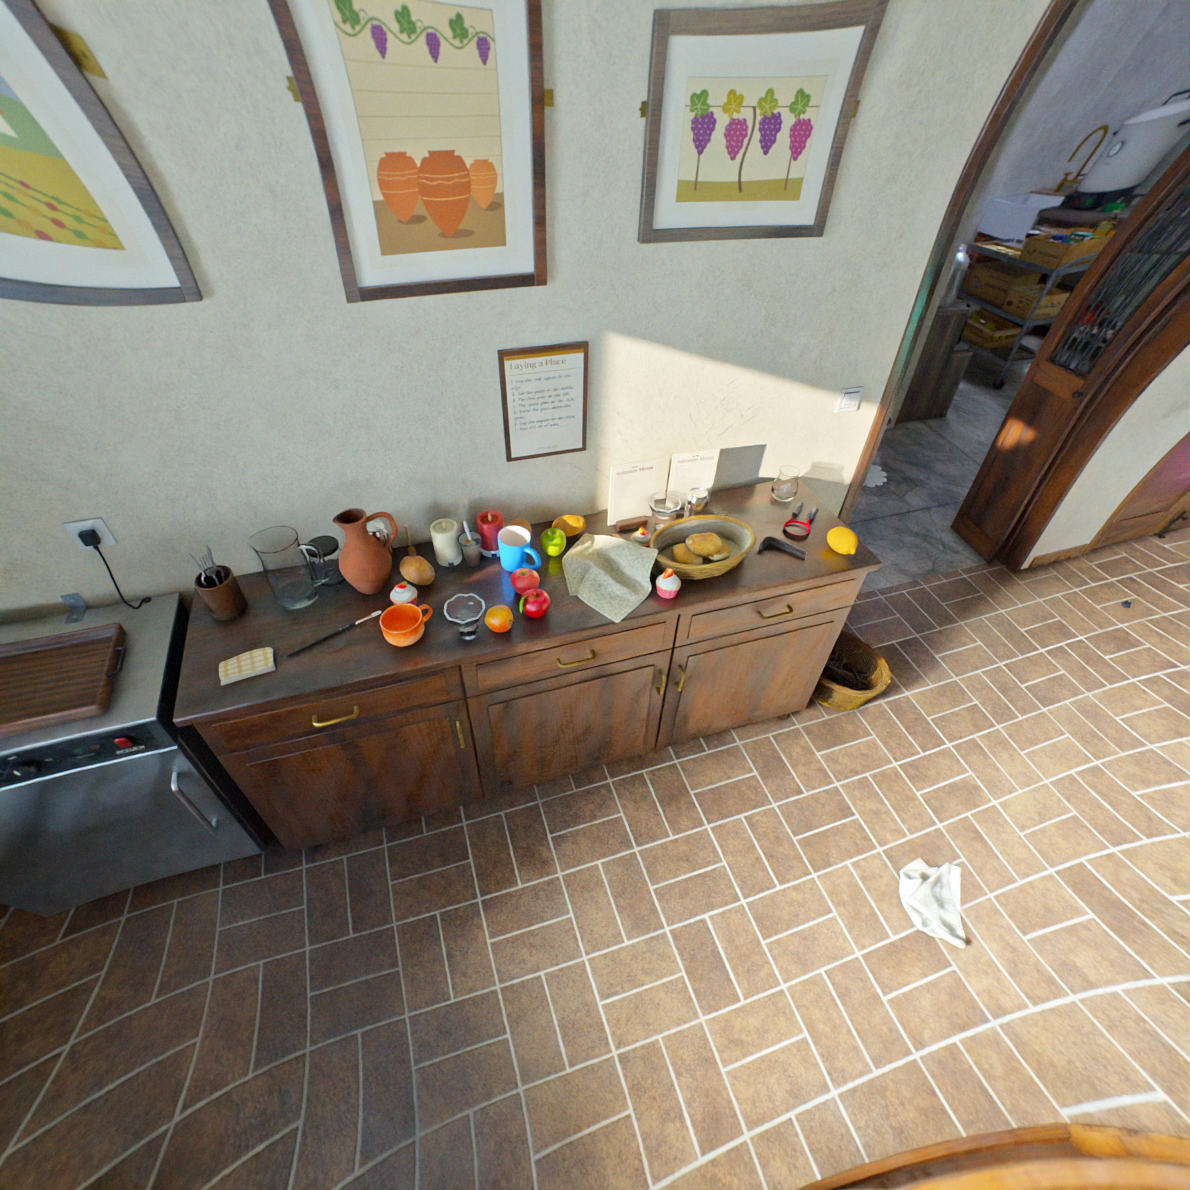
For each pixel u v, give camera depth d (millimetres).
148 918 1870
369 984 1764
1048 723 2500
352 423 1564
